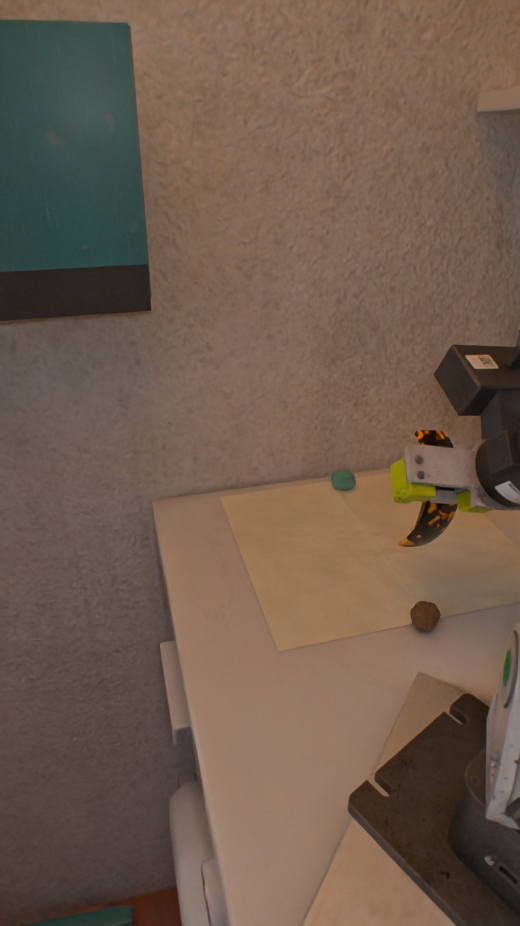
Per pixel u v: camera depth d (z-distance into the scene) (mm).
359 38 534
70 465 658
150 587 767
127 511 705
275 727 420
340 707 435
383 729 418
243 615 523
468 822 299
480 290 688
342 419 722
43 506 673
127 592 761
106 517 701
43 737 844
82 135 444
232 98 531
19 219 462
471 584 557
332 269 630
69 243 480
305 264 620
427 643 492
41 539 692
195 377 648
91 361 610
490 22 555
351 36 531
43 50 411
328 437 729
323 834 353
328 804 369
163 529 643
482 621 514
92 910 1029
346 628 507
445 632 503
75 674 803
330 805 369
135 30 488
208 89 523
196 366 642
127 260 499
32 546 694
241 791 378
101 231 482
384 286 655
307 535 630
